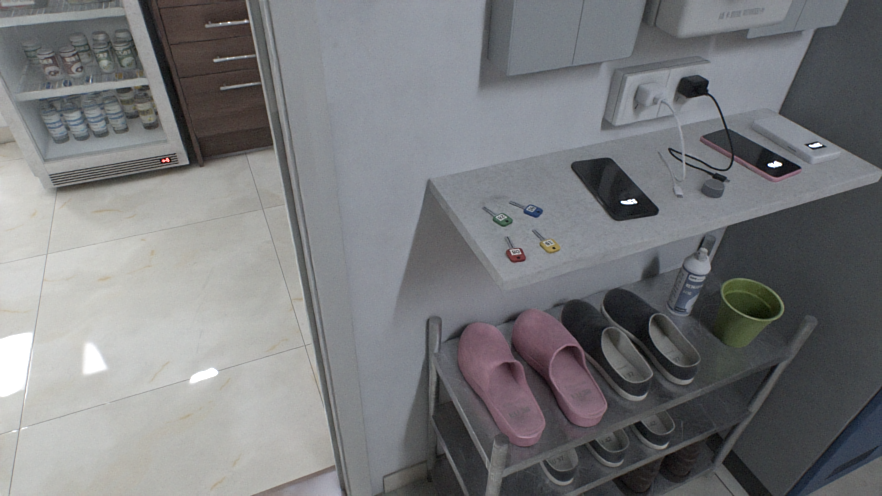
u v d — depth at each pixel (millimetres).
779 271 1219
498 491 984
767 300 1140
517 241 765
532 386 1072
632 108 916
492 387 1033
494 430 997
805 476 1297
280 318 1899
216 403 1639
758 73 1038
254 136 2677
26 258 2092
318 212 820
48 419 1585
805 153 943
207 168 2592
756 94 1073
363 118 770
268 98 745
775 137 989
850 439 1176
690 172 912
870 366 1082
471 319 1150
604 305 1210
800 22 912
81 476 1461
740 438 1446
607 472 1176
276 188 2484
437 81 781
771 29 895
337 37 688
